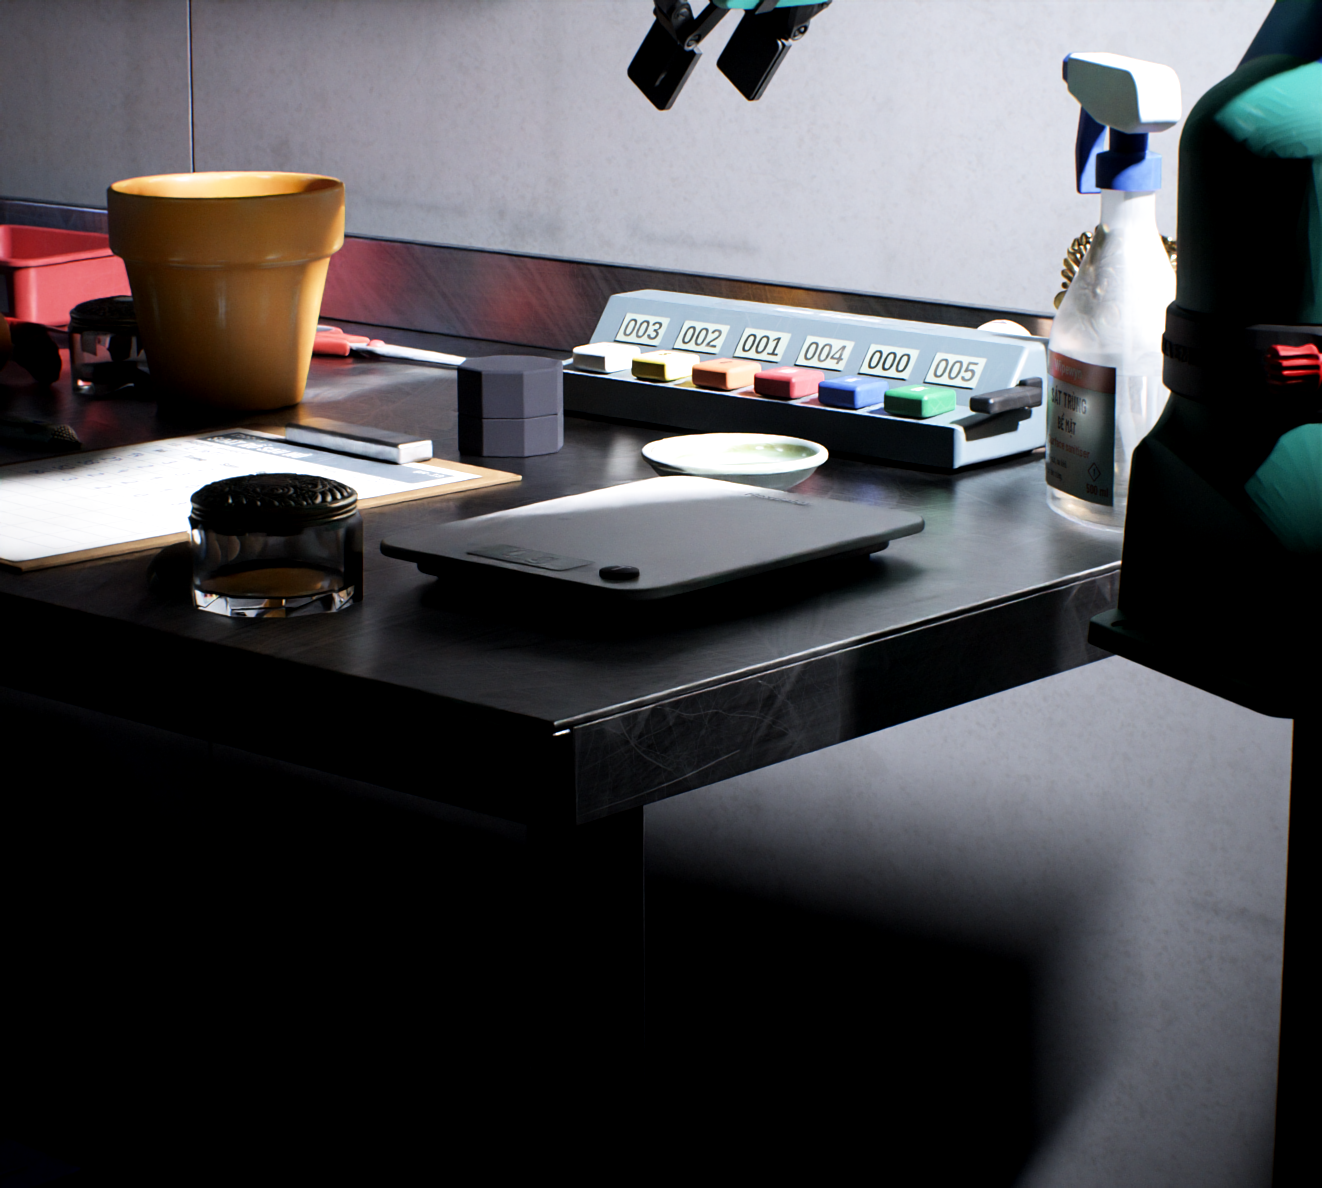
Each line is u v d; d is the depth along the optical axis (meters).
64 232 2.544
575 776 1.406
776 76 2.258
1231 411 1.464
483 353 2.302
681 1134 2.468
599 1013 1.455
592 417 2.066
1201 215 1.472
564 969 1.456
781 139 2.263
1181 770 2.134
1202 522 1.469
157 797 2.799
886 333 1.977
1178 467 1.483
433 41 2.458
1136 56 2.072
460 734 1.428
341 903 2.670
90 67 2.711
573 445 1.978
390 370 2.236
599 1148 1.467
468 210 2.461
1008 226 2.155
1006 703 2.216
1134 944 2.179
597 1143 1.466
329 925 2.684
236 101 2.605
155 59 2.658
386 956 2.646
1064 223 2.127
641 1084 1.482
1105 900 2.188
